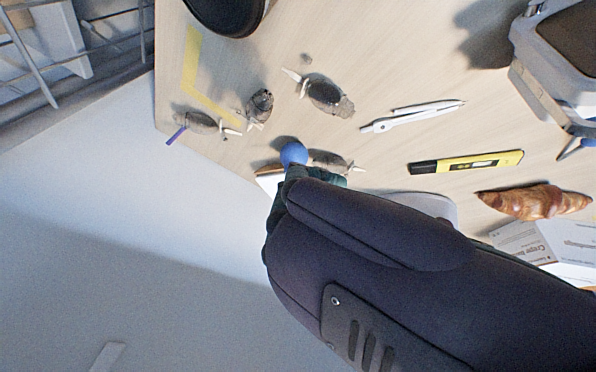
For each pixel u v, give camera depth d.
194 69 0.272
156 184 0.374
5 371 0.215
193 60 0.261
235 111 0.319
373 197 0.061
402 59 0.212
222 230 0.424
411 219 0.052
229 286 0.393
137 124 0.390
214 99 0.308
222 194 0.453
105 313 0.276
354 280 0.054
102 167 0.331
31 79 0.313
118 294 0.290
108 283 0.288
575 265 0.317
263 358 0.386
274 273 0.080
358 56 0.219
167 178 0.390
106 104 0.368
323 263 0.061
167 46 0.253
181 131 0.362
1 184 0.258
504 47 0.187
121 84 0.347
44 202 0.276
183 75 0.283
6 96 0.289
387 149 0.320
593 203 0.325
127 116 0.383
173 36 0.241
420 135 0.286
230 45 0.237
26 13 0.231
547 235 0.350
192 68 0.271
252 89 0.280
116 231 0.314
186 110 0.340
